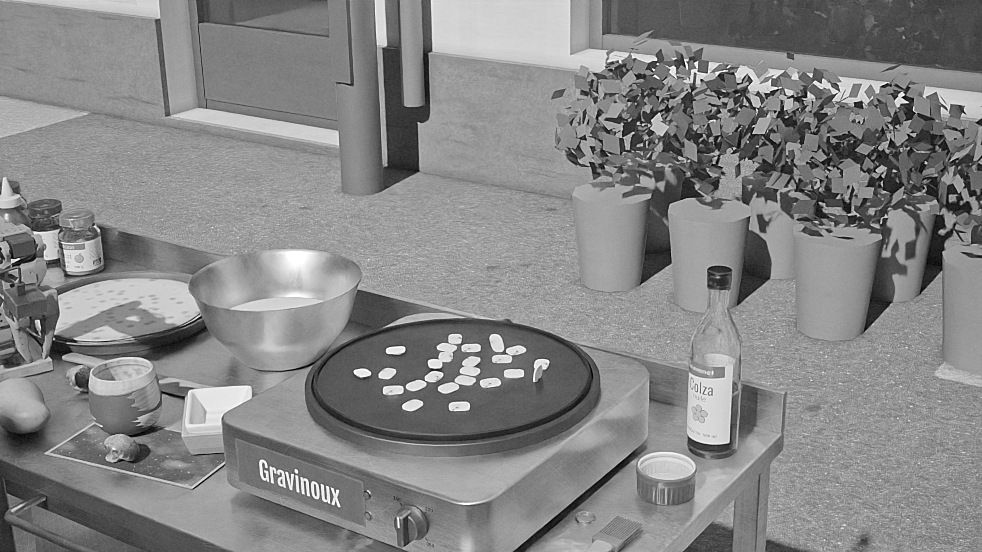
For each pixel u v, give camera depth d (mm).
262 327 1963
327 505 1604
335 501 1594
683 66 4669
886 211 3855
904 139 4027
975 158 3630
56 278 2436
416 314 1978
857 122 4333
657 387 1924
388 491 1538
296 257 2180
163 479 1745
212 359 2095
